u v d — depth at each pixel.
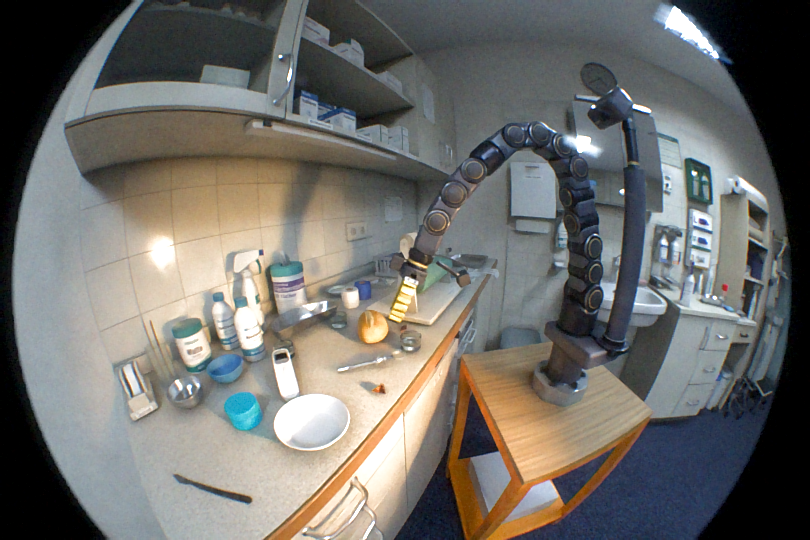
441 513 0.752
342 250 1.092
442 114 1.201
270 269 0.704
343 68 0.559
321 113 0.670
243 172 0.606
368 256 1.279
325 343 0.594
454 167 1.458
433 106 1.075
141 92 0.119
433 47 1.230
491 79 1.199
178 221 0.451
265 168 0.675
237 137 0.429
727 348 0.406
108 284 0.274
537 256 1.429
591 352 0.384
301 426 0.324
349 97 0.783
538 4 0.528
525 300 1.541
